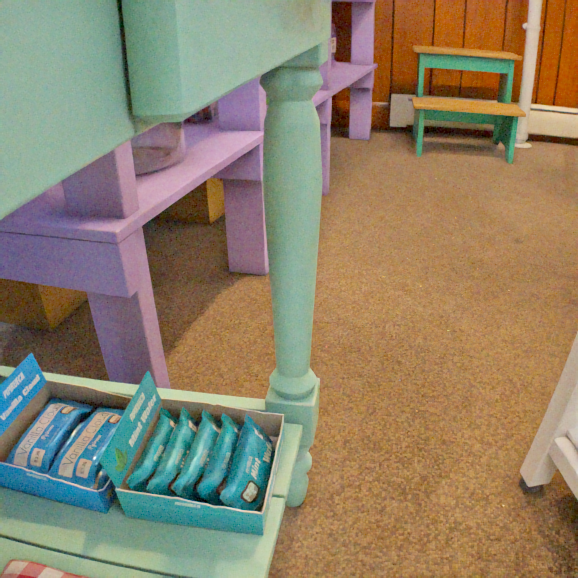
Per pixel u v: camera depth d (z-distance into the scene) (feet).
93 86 0.334
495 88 8.086
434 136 8.419
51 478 1.557
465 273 4.319
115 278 2.334
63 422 1.808
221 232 5.098
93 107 0.339
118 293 2.377
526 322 3.668
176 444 1.685
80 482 1.609
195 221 5.307
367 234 5.009
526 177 6.590
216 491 1.564
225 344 3.525
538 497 2.332
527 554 2.056
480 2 7.366
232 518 1.503
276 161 1.466
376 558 2.106
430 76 8.203
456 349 3.419
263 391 3.110
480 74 8.007
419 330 3.621
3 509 1.592
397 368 3.268
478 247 4.748
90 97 0.333
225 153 3.181
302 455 2.152
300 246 1.605
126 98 0.383
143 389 1.752
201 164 2.990
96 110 0.343
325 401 3.023
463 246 4.767
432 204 5.690
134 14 0.340
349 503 2.383
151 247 4.842
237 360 3.373
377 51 8.108
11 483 1.643
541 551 2.061
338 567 2.074
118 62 0.362
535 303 3.889
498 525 2.212
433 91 8.314
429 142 8.061
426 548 2.135
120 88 0.371
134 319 2.615
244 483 1.566
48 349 3.483
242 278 4.302
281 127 1.411
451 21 7.625
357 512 2.334
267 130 1.444
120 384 2.193
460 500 2.360
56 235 2.292
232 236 4.214
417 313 3.808
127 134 0.394
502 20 7.456
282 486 1.712
